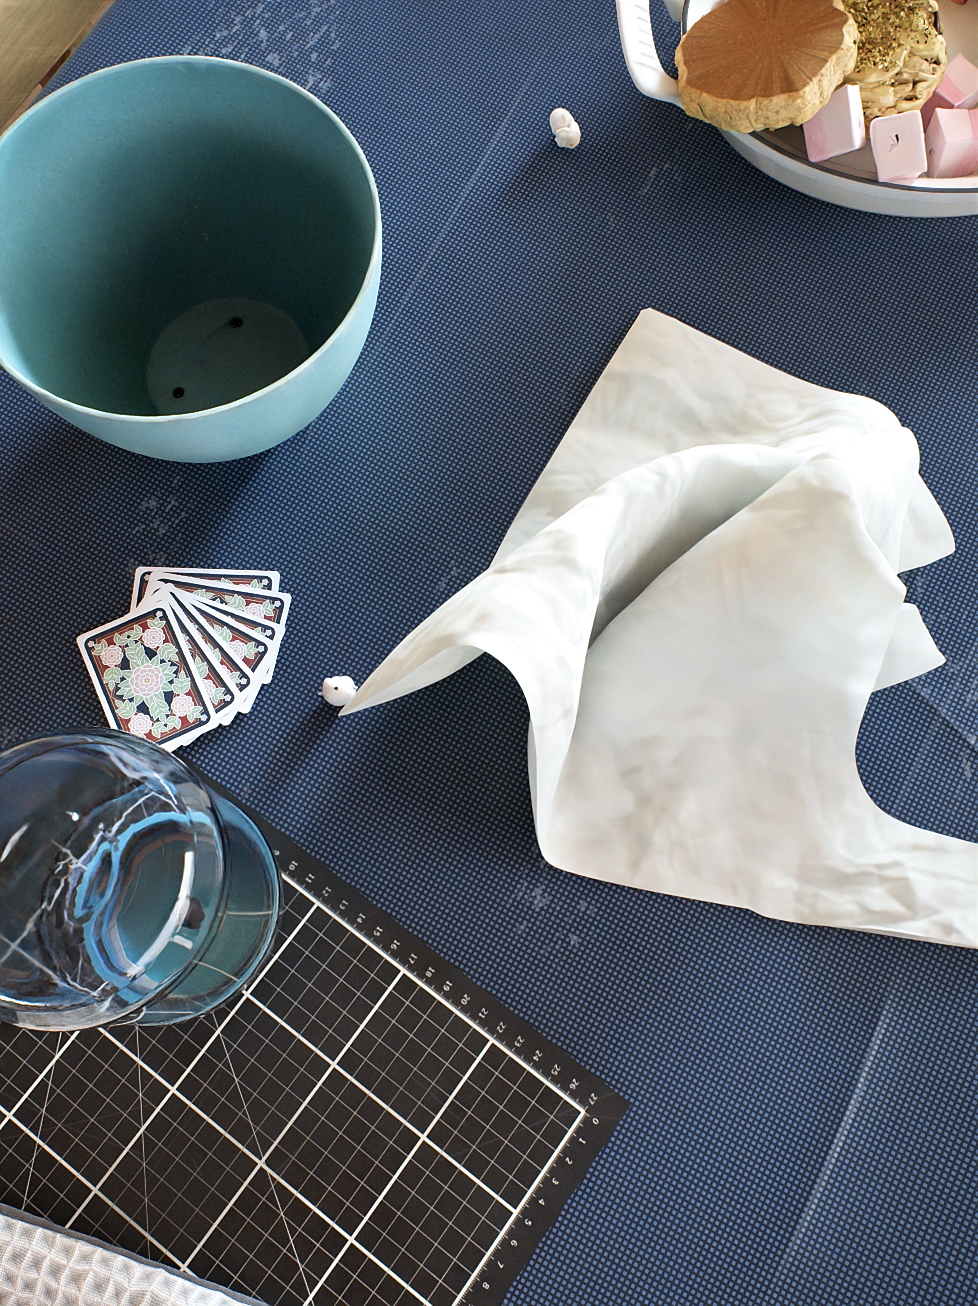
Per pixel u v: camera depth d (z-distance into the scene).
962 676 0.576
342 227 0.569
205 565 0.589
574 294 0.636
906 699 0.572
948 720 0.570
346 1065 0.520
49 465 0.604
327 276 0.595
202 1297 0.477
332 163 0.547
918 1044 0.526
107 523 0.596
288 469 0.605
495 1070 0.520
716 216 0.651
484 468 0.606
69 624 0.580
